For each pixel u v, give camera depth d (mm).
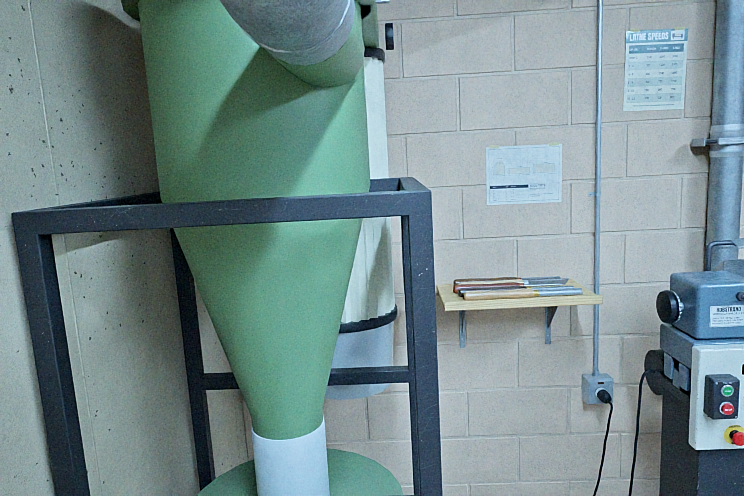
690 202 2042
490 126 2024
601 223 2067
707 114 1989
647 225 2062
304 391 1211
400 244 2112
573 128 2014
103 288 1218
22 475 931
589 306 2120
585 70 1980
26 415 948
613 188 2044
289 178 1014
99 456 1169
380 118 1683
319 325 1168
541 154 2032
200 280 1137
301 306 1121
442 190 2070
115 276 1273
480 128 2026
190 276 1593
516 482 2256
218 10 952
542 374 2172
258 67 971
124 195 1335
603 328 2133
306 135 1017
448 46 1983
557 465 2233
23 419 940
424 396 937
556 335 2144
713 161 1944
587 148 2024
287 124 999
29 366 962
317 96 1022
